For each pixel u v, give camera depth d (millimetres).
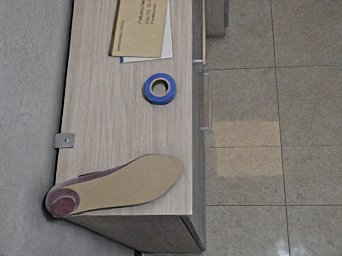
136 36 941
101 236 1208
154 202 819
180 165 820
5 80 692
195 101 1216
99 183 787
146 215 817
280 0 2064
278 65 1952
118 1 976
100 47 946
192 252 1701
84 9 984
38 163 807
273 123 1863
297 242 1690
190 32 936
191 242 1339
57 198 758
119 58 932
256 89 1924
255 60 1972
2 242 671
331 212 1715
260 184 1780
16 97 727
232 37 2024
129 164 787
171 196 820
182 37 934
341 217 1705
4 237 677
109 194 791
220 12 1854
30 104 780
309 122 1848
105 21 968
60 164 865
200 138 1450
